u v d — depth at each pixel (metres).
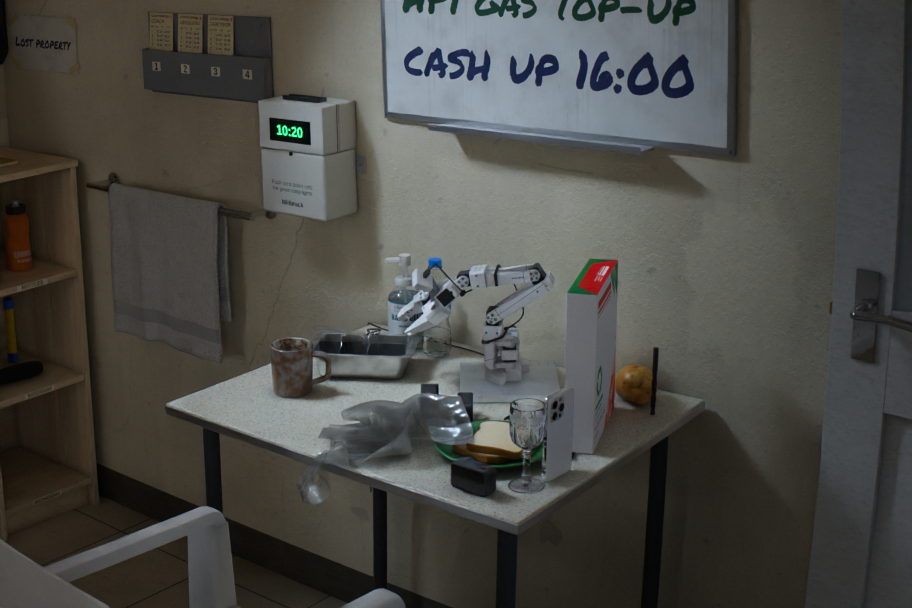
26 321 3.917
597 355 2.192
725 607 2.416
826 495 2.076
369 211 2.968
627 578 2.579
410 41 2.801
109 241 3.668
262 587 3.285
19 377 3.689
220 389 2.633
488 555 2.840
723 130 2.305
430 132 2.813
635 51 2.416
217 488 2.584
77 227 3.684
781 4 2.206
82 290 3.713
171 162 3.434
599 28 2.466
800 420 2.267
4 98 3.931
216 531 2.428
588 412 2.198
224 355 3.387
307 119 2.914
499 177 2.698
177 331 3.357
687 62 2.340
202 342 3.292
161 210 3.340
